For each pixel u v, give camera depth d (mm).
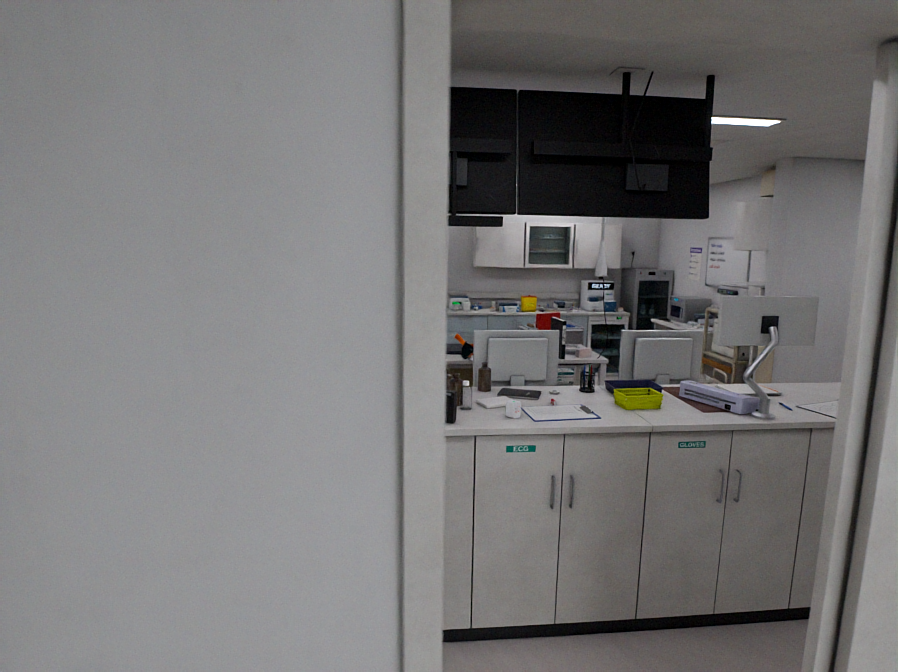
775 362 5092
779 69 2467
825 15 879
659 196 2710
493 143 2524
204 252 773
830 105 3057
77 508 810
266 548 847
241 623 862
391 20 750
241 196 767
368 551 863
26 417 784
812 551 2714
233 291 785
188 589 845
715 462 2588
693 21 953
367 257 795
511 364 3231
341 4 741
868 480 1096
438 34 740
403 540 845
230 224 771
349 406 825
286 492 836
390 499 853
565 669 2478
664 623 2741
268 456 825
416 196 769
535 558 2576
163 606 846
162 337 785
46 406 784
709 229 7112
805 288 5010
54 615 832
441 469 833
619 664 2510
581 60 2423
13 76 716
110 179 747
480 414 2638
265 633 868
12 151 730
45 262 755
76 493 807
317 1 738
